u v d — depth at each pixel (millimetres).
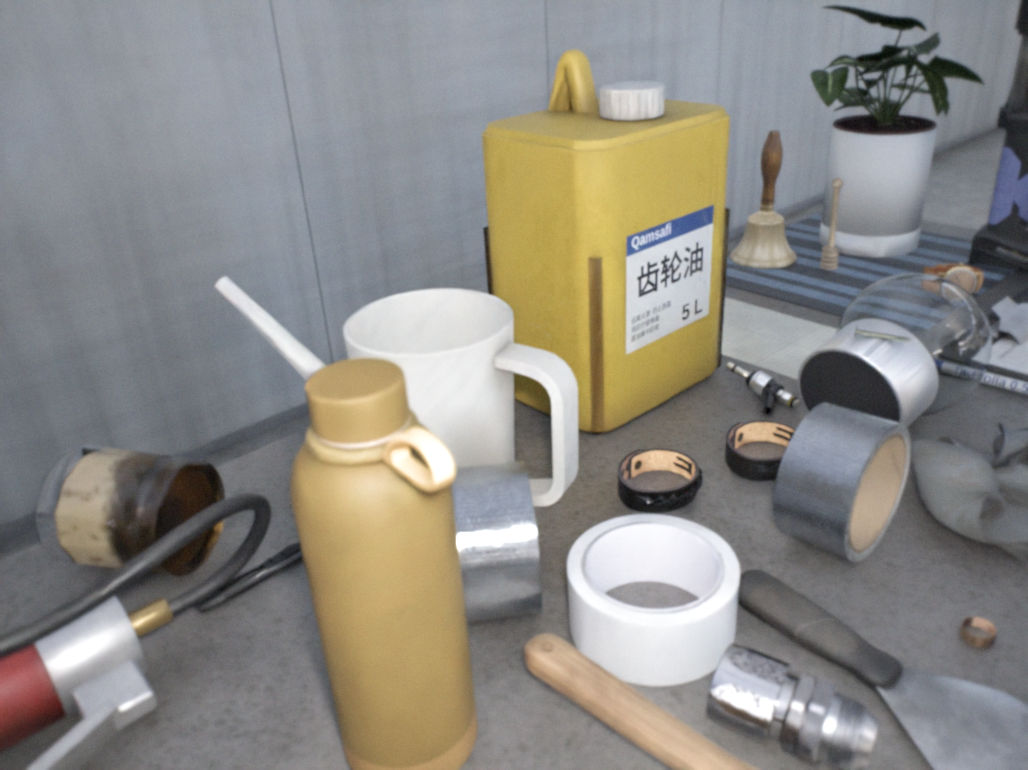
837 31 3903
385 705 388
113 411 2161
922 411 658
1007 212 983
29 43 1800
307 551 363
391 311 600
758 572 527
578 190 627
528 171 659
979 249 1007
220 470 704
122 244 2052
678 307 728
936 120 4893
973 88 5104
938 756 420
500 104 2705
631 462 651
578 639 498
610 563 538
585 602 475
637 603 536
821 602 527
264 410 2460
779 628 497
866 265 1041
